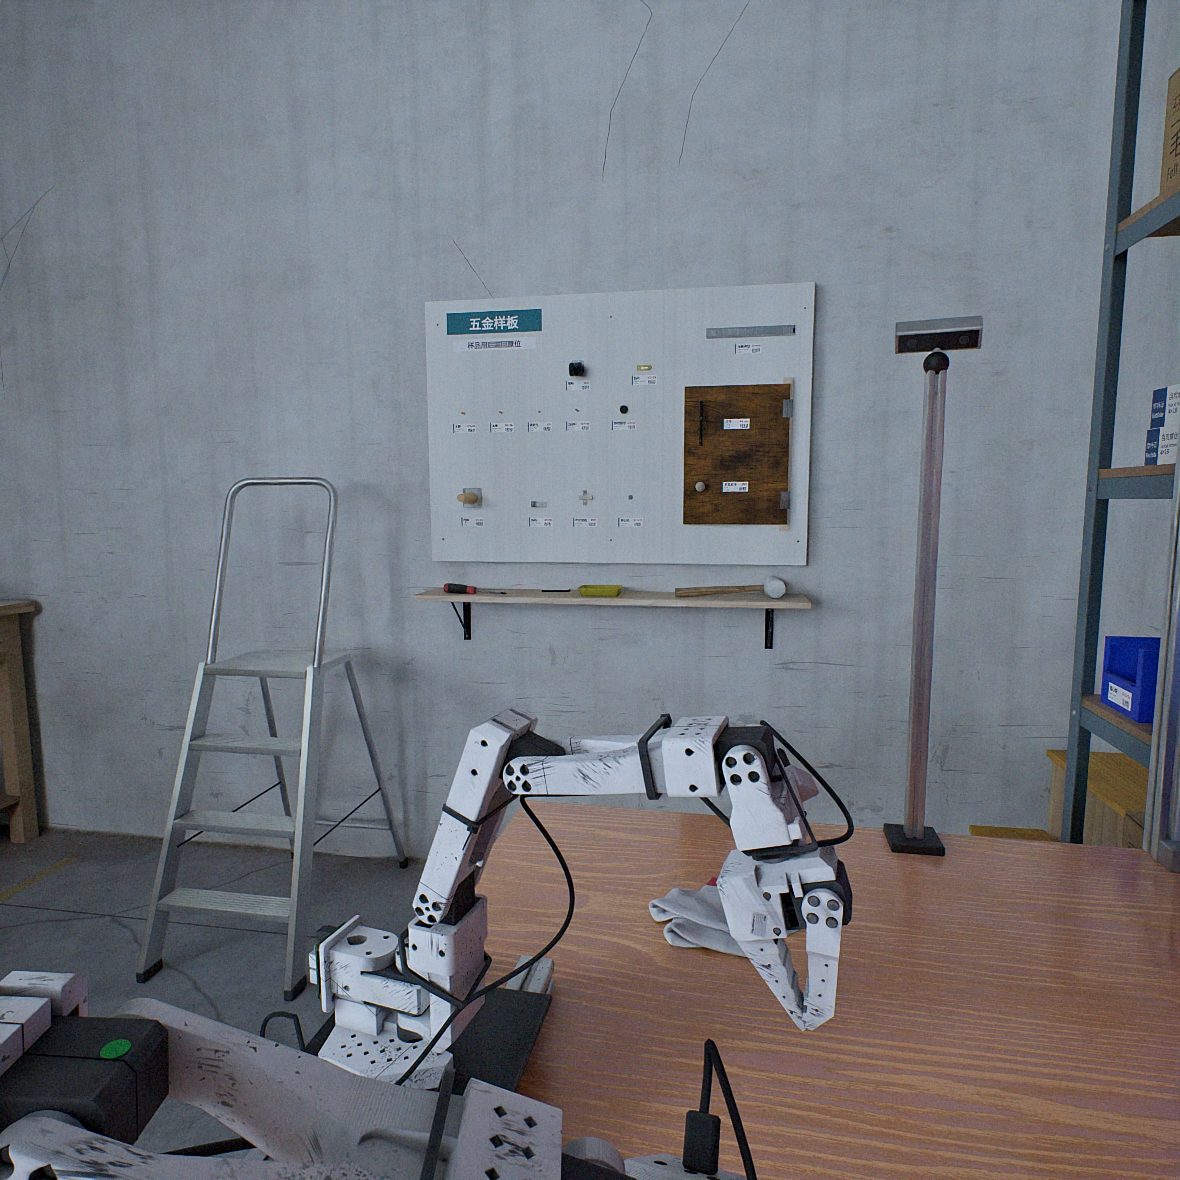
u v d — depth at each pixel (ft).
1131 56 3.894
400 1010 1.719
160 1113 5.058
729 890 1.400
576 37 7.253
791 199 7.088
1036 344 6.872
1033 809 7.346
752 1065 1.880
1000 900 2.648
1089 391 6.842
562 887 2.746
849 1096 1.782
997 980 2.209
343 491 8.208
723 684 7.731
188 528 8.587
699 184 7.214
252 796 8.848
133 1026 0.665
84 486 8.758
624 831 3.208
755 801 1.338
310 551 8.358
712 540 7.452
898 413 7.143
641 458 7.480
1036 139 6.684
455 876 1.575
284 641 8.542
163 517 8.626
